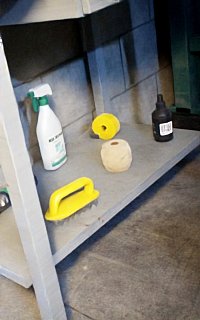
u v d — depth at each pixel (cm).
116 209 114.2
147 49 185.1
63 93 156.5
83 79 162.2
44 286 89.8
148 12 181.0
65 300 113.5
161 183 152.8
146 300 107.0
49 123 133.9
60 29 150.0
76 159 142.2
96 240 132.8
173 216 134.4
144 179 121.0
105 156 126.6
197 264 113.7
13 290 121.7
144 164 128.5
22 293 119.7
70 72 157.0
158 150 134.3
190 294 105.4
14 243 108.5
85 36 151.8
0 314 114.6
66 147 152.5
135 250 124.5
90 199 112.3
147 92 190.8
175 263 116.0
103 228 137.4
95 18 148.5
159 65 193.1
